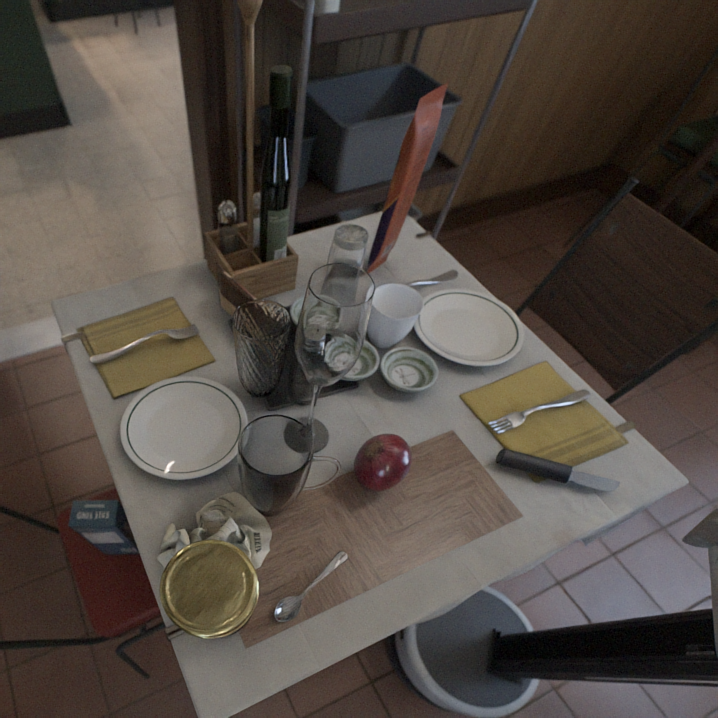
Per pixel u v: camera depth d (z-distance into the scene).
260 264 0.523
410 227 0.648
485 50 1.312
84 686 1.050
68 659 1.079
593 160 1.939
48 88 2.160
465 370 0.516
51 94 2.184
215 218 1.410
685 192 1.811
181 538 0.354
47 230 1.895
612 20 1.400
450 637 0.915
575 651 0.670
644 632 0.561
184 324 0.541
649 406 1.477
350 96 1.179
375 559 0.403
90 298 0.567
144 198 2.018
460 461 0.455
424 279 0.593
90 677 1.060
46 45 2.819
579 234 1.930
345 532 0.416
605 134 1.831
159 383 0.477
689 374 1.547
